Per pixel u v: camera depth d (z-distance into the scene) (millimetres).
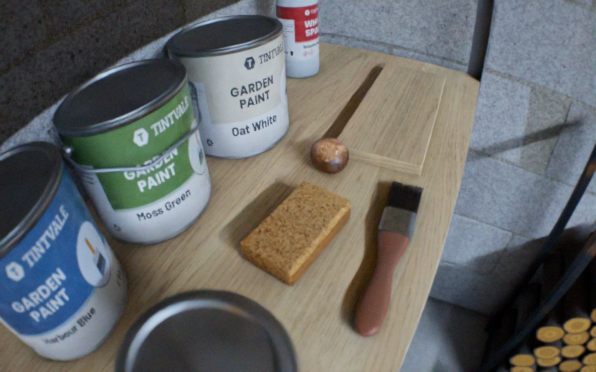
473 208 968
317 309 329
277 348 185
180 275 359
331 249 380
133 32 434
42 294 223
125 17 410
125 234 377
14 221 204
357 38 823
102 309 290
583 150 684
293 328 315
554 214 833
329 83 653
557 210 821
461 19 669
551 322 692
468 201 963
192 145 376
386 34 780
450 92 628
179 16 500
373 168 473
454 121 555
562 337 688
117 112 304
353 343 302
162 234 387
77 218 262
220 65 401
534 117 718
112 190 330
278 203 432
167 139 333
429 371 1088
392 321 315
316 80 664
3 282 191
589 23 506
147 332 194
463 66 738
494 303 1165
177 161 356
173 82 330
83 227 271
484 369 960
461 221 1019
